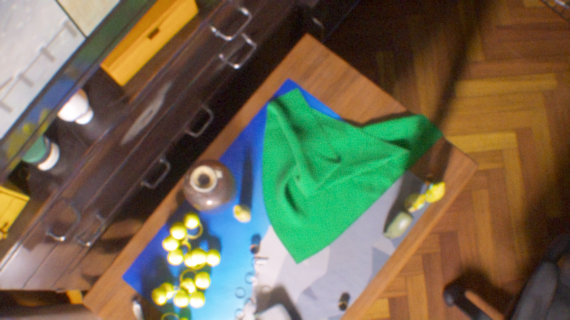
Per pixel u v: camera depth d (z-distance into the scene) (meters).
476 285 1.825
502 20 1.970
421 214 1.298
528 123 1.911
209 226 1.293
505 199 1.869
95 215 1.253
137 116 1.105
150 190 1.465
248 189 1.307
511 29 1.965
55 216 1.078
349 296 1.269
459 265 1.835
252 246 1.283
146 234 1.290
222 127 1.636
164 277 1.274
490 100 1.923
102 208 1.267
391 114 1.336
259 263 1.275
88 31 0.785
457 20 1.969
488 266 1.834
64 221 1.131
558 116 1.915
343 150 1.318
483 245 1.845
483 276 1.829
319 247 1.285
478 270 1.832
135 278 1.274
